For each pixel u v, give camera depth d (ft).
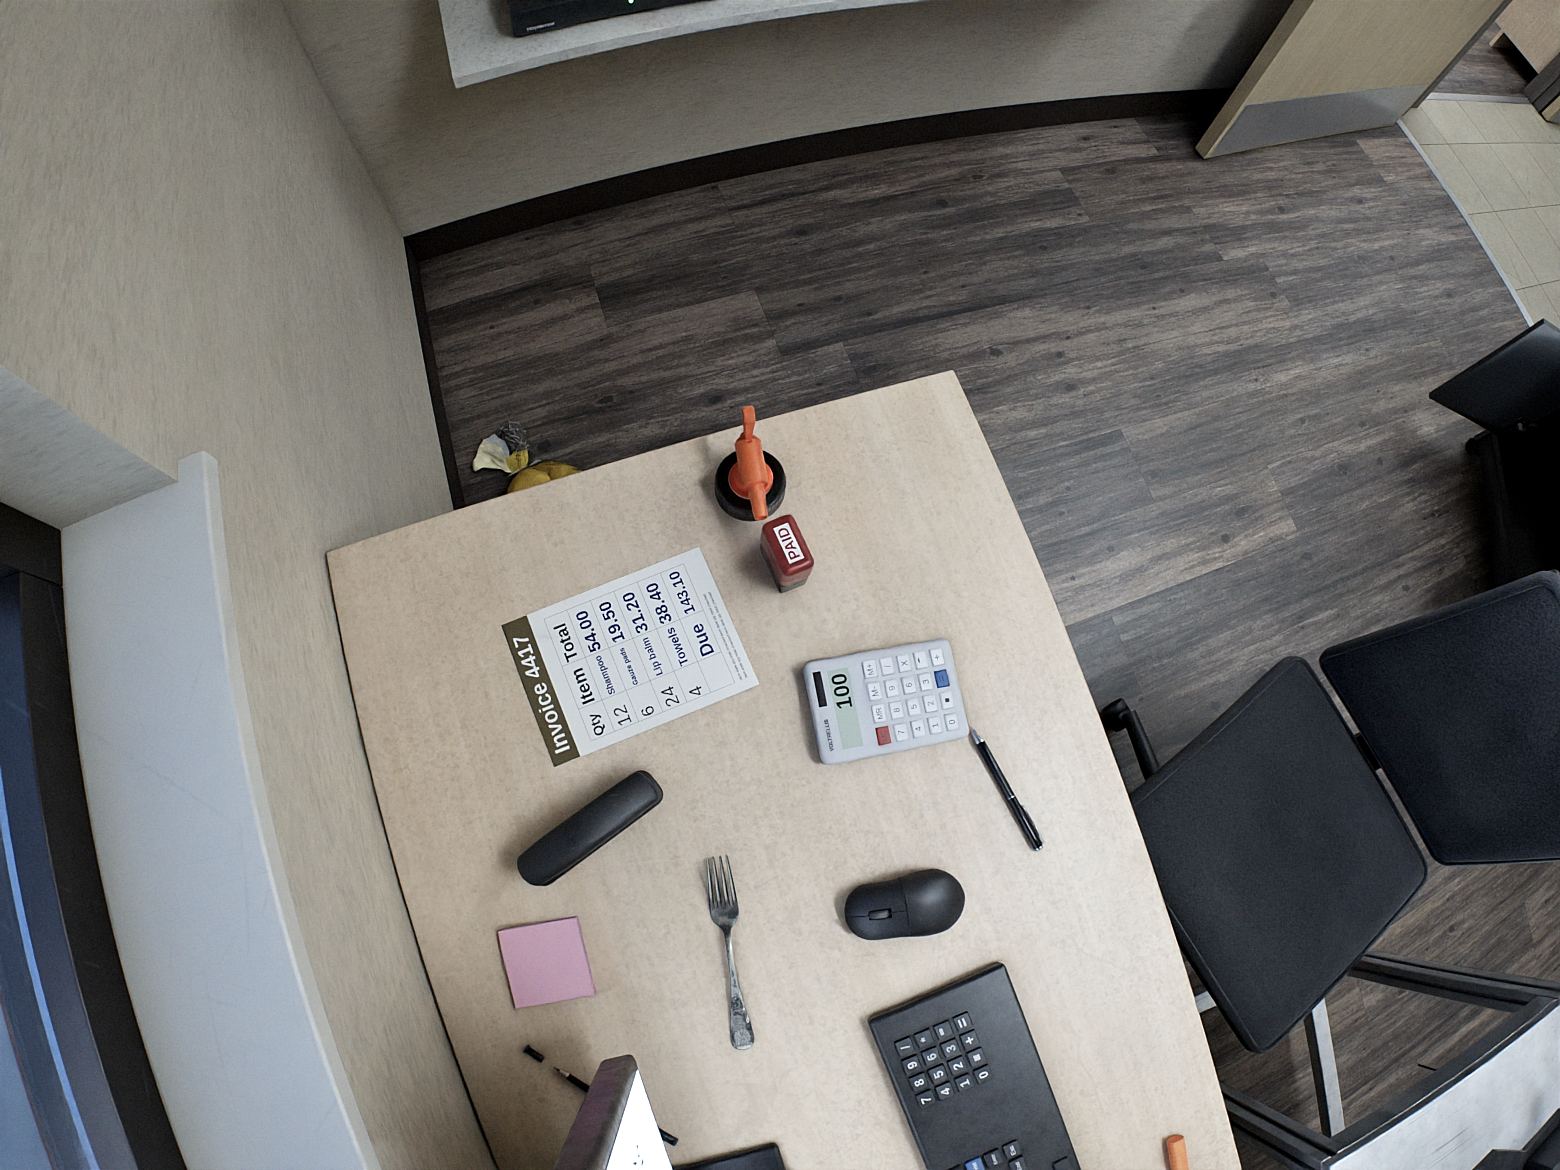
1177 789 3.396
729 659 2.540
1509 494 5.145
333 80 3.890
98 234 1.516
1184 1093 2.204
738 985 2.251
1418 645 2.903
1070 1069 2.227
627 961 2.281
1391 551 5.408
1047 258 5.921
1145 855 2.423
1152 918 2.367
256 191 2.635
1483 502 5.592
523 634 2.531
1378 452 5.642
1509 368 4.595
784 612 2.592
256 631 1.954
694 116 5.219
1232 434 5.590
